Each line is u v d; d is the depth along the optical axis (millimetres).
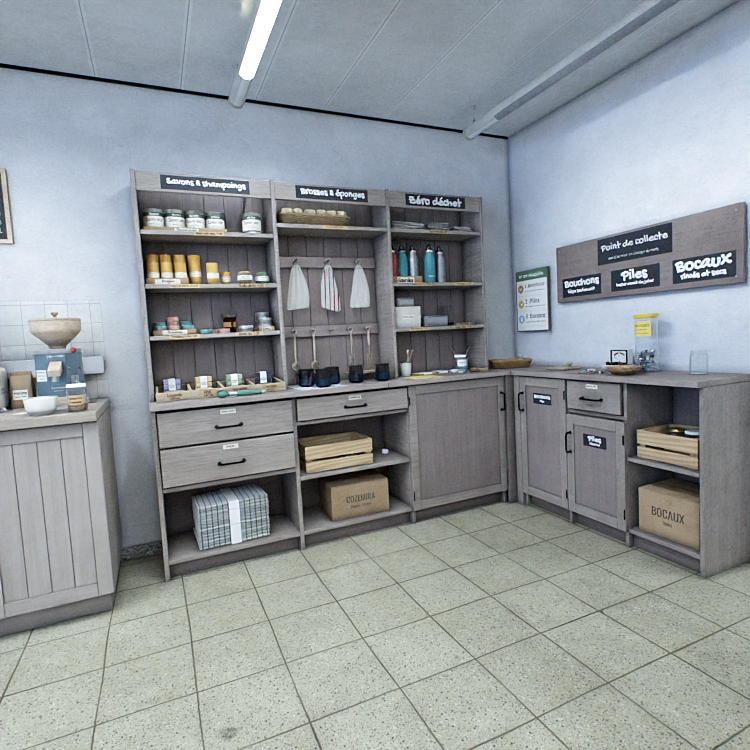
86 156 2516
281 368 2757
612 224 2855
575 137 3046
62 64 2368
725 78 2252
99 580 2081
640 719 1407
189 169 2719
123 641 1924
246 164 2844
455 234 3161
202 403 2383
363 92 2802
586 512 2698
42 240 2454
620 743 1330
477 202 3214
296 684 1629
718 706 1438
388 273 2988
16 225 2407
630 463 2463
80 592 2054
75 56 2310
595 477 2631
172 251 2671
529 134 3399
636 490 2490
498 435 3177
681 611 1917
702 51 2333
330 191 2797
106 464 2219
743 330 2268
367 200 2893
